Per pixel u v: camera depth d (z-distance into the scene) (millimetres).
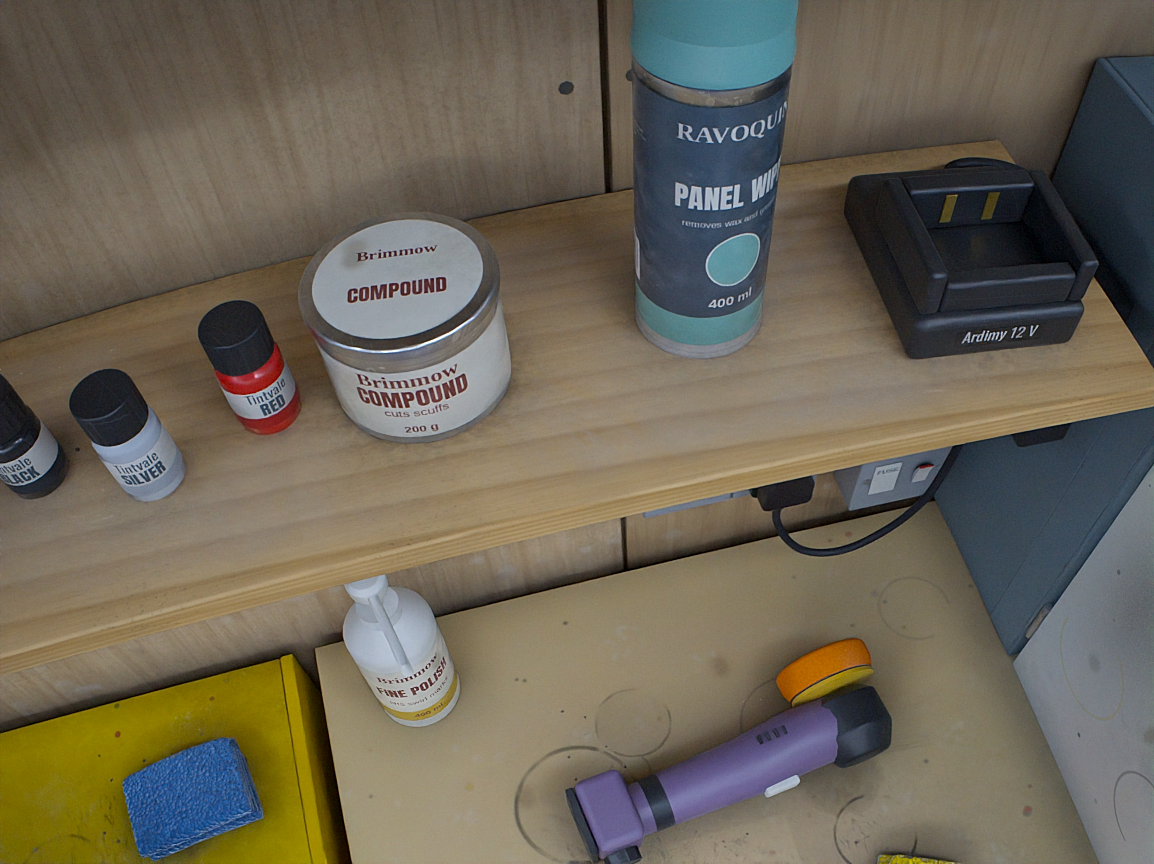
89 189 458
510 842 833
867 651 840
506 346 485
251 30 414
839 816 849
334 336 427
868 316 530
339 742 863
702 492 494
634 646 906
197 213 494
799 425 499
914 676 901
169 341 515
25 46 379
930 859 809
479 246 450
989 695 896
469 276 442
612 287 533
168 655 865
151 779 815
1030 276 480
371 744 863
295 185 500
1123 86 537
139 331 518
